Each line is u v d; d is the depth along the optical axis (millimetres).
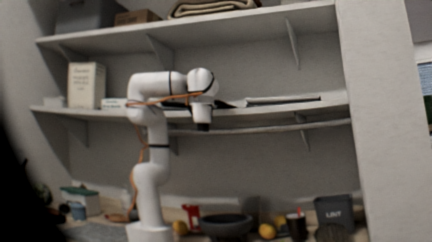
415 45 5985
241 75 1344
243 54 1380
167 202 1096
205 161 1190
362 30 593
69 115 1027
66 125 1030
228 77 1339
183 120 1119
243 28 1242
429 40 6022
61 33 1106
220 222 955
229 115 1003
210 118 852
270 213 1102
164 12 1449
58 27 1116
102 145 1167
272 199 1142
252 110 1005
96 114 957
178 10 1179
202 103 835
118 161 1146
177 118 1035
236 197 1136
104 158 1142
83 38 1101
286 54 1385
